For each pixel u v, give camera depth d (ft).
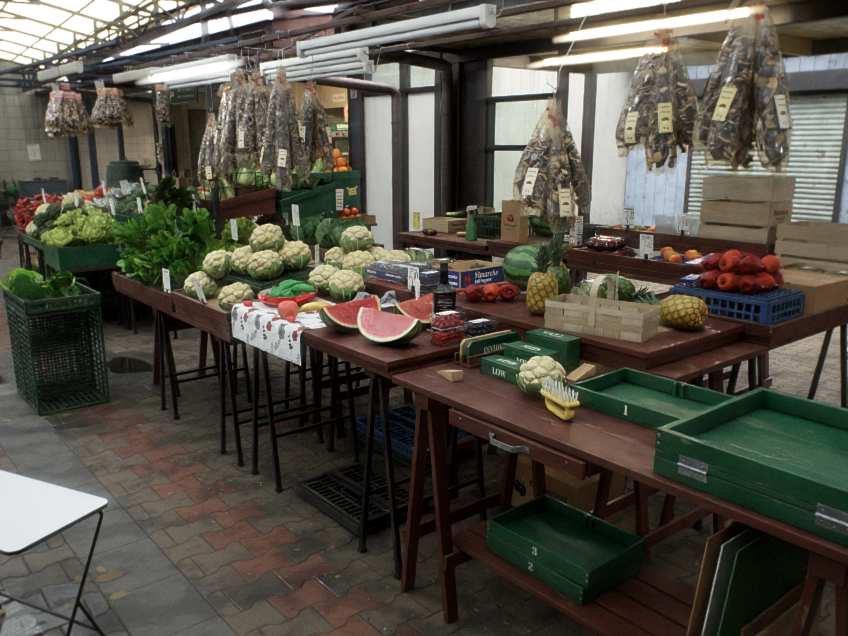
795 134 26.362
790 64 26.245
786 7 13.036
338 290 11.059
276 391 15.703
